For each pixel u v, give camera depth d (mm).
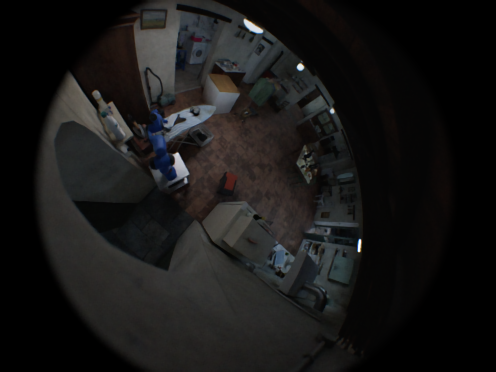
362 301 145
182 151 1915
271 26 361
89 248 51
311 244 3502
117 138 436
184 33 1113
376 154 400
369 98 247
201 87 2310
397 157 217
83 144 182
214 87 1731
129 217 1217
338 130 3591
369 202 399
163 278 147
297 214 3632
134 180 880
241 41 1330
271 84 1716
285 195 3380
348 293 1371
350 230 5994
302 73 2881
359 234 2299
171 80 1409
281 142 3790
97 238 74
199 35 1302
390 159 300
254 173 2813
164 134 1045
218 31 894
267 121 3583
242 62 2154
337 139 6206
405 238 162
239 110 2926
